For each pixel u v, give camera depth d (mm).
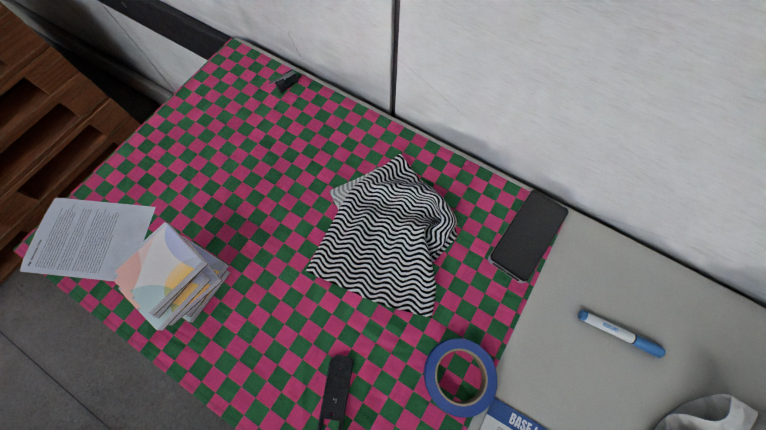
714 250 575
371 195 661
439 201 602
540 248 610
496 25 458
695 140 438
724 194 479
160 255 527
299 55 777
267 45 818
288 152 703
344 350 568
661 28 360
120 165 695
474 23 473
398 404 540
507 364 560
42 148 1397
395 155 699
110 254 628
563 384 549
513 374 555
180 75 1364
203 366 561
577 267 616
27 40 1178
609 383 549
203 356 566
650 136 468
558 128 543
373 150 704
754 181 440
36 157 1382
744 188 455
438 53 551
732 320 582
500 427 527
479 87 563
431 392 523
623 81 427
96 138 1581
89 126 1605
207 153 703
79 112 1433
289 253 627
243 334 578
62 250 632
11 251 1541
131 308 594
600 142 521
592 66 432
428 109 683
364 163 693
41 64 1241
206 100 751
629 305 592
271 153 702
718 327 578
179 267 516
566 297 598
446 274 612
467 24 480
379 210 642
